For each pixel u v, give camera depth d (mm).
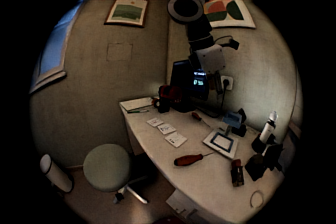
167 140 251
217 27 280
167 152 209
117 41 424
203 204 65
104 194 310
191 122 373
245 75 285
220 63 133
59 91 223
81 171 398
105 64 452
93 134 536
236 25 161
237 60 295
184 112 479
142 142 240
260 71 192
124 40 455
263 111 223
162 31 605
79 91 373
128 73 605
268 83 165
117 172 266
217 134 253
